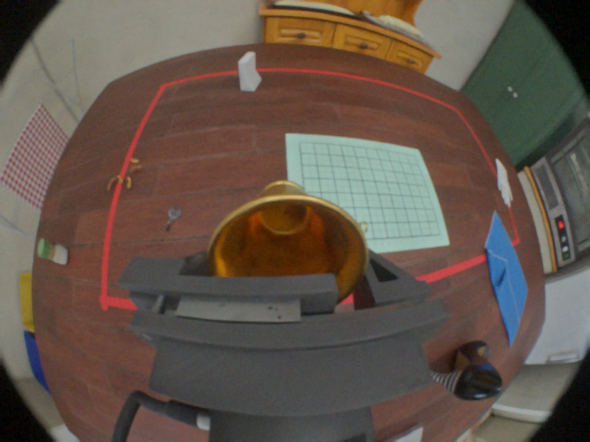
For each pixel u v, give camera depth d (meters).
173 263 0.067
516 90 0.434
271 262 0.132
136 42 0.526
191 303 0.056
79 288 0.197
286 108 0.368
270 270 0.126
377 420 0.180
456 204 0.335
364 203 0.302
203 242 0.259
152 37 0.552
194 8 0.486
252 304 0.056
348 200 0.301
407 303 0.057
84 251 0.222
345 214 0.076
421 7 0.456
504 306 0.256
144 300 0.062
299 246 0.144
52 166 0.406
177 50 0.712
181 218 0.267
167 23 0.510
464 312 0.252
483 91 0.744
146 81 0.404
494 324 0.242
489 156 0.453
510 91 0.492
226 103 0.363
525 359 0.188
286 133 0.341
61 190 0.251
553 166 0.324
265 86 0.395
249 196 0.290
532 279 0.296
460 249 0.297
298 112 0.367
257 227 0.143
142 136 0.318
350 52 0.551
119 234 0.245
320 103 0.386
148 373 0.177
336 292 0.057
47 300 0.159
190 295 0.058
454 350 0.225
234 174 0.301
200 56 0.461
